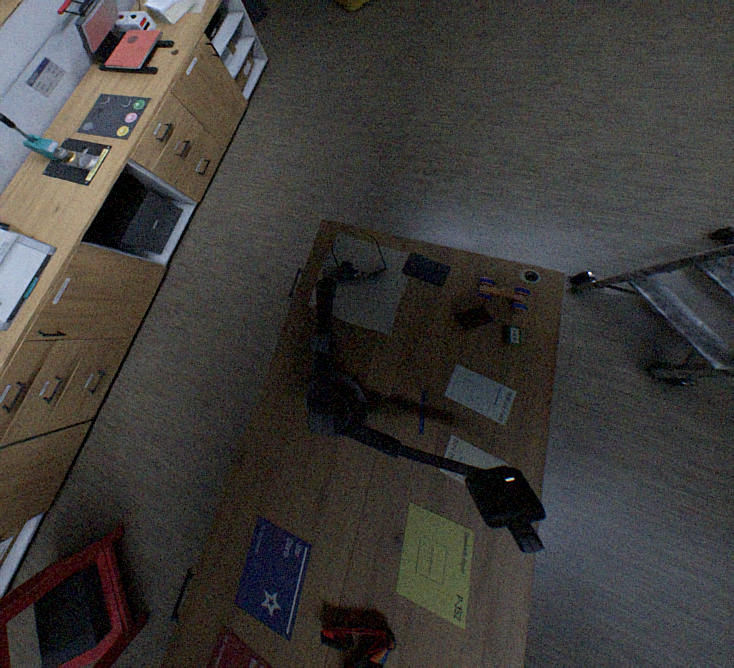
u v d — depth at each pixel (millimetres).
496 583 830
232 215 2487
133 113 1946
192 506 1802
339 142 2492
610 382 1551
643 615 1262
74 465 2060
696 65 2022
